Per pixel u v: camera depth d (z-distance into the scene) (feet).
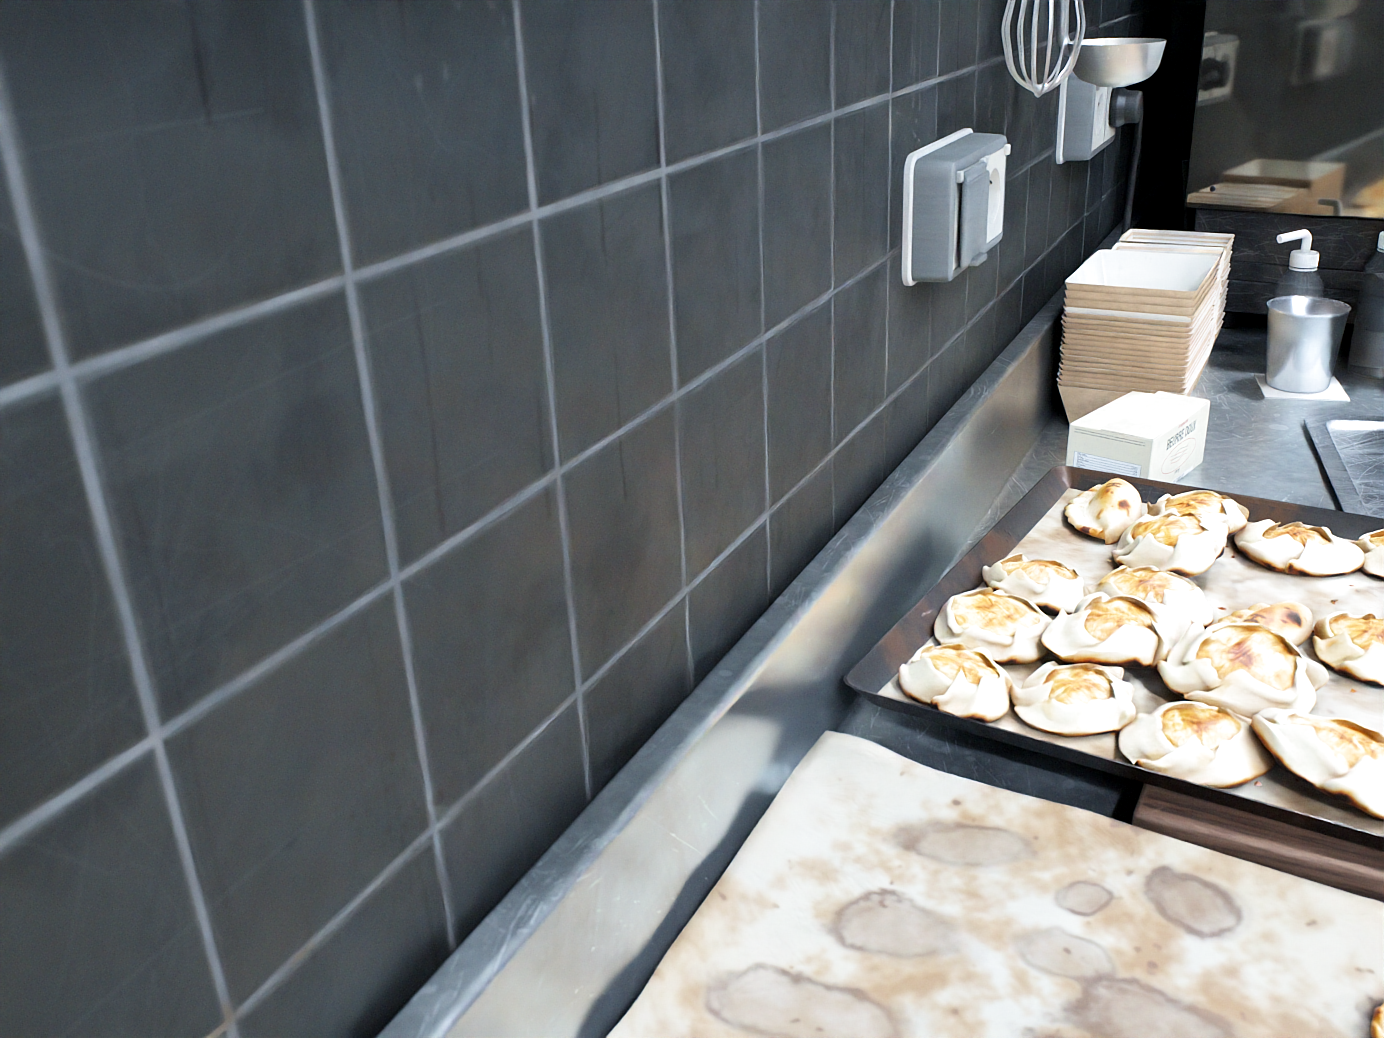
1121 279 4.230
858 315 2.584
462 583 1.475
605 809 1.777
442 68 1.309
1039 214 3.992
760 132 2.036
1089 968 1.880
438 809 1.499
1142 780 2.205
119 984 1.099
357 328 1.256
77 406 0.982
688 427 1.952
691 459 1.978
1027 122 3.669
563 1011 1.661
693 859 1.981
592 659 1.784
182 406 1.071
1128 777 2.222
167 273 1.037
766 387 2.212
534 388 1.552
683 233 1.844
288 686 1.237
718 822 2.052
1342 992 1.823
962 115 3.054
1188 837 2.108
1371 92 4.371
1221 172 4.743
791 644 2.248
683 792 1.914
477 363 1.440
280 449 1.181
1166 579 2.751
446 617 1.457
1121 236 4.586
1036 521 3.229
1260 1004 1.815
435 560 1.425
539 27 1.451
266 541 1.182
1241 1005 1.813
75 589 1.001
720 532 2.119
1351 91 4.405
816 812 2.202
